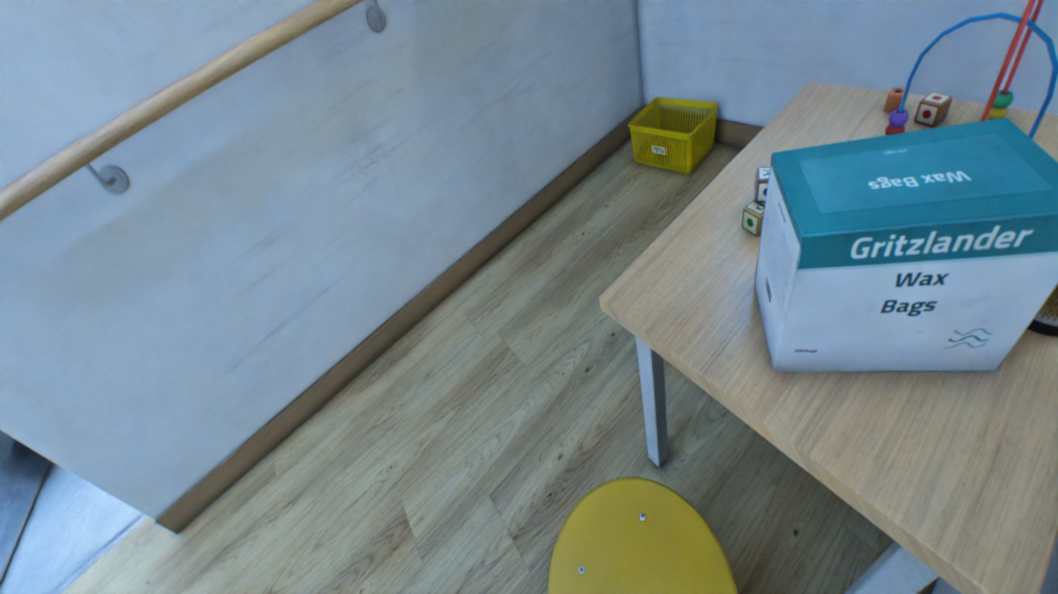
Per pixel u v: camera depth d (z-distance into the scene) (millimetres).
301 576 990
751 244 571
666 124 1813
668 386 1001
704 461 856
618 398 1026
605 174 1758
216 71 852
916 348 368
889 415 370
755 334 476
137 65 820
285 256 1150
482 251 1584
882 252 319
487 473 1012
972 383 360
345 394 1389
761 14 1253
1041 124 526
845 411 387
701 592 491
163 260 969
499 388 1179
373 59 1111
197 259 1015
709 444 875
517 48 1375
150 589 1110
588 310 1263
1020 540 280
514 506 933
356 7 1040
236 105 956
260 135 1009
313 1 978
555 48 1470
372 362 1451
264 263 1121
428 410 1214
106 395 985
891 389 384
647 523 564
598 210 1598
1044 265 286
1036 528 281
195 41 866
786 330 399
